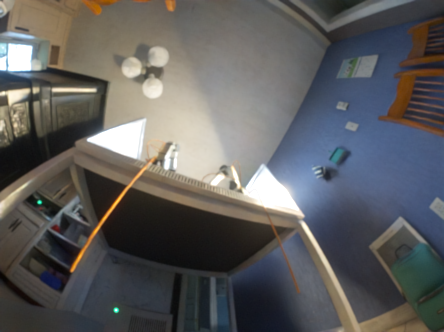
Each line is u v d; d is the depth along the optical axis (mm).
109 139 595
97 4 177
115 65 1098
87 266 628
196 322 2024
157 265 854
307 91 1381
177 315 801
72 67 945
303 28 926
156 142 1699
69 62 889
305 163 1221
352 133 746
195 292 2590
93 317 365
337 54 871
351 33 592
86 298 398
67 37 665
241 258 842
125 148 823
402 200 319
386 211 400
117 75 1172
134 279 760
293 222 562
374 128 557
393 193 382
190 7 833
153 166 427
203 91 1398
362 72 605
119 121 1491
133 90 1307
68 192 1415
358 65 632
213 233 631
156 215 545
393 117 370
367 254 419
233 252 772
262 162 1942
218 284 2935
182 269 914
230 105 1499
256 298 1087
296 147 1418
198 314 2028
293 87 1367
